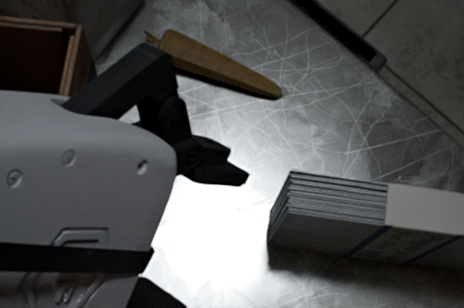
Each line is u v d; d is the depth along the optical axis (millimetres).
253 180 676
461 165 690
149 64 268
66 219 236
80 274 255
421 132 697
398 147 692
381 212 522
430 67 1478
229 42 710
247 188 674
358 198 523
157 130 295
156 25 710
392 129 696
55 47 537
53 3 573
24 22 506
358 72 709
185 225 662
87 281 260
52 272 232
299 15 721
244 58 706
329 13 787
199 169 307
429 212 521
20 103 235
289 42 713
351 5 1504
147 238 275
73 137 230
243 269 655
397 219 518
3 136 210
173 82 283
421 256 615
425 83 1469
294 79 703
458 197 525
